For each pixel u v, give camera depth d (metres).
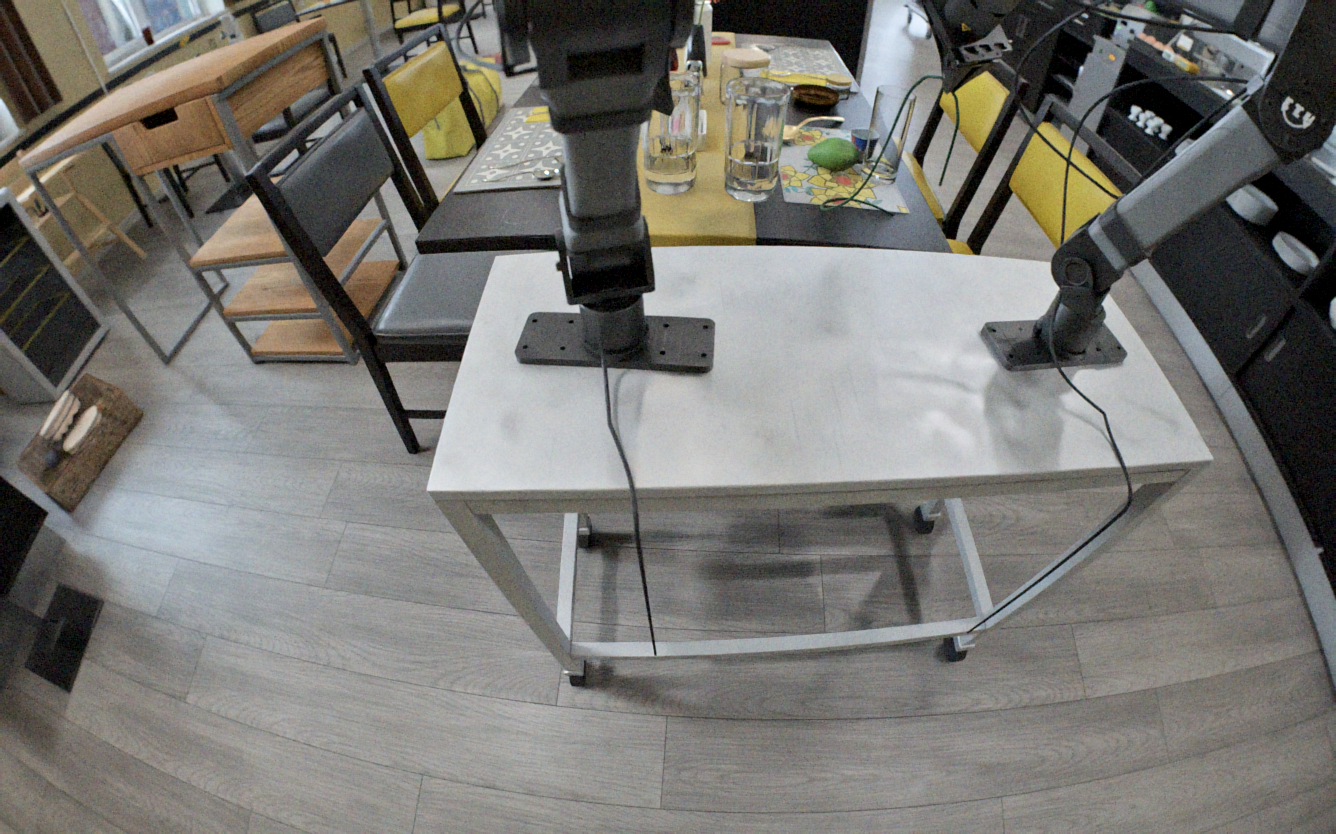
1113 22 1.938
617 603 1.194
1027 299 0.611
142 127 0.933
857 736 1.003
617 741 1.015
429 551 1.269
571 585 1.009
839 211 0.777
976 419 0.498
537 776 0.970
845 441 0.486
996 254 1.985
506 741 1.011
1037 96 2.742
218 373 1.673
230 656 1.081
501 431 0.499
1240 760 0.828
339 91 1.338
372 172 1.072
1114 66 1.927
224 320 1.508
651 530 1.301
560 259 0.467
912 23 4.671
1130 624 1.085
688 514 1.325
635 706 1.058
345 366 1.658
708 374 0.536
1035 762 0.928
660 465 0.474
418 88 1.269
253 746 0.958
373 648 1.120
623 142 0.315
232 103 0.971
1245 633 1.018
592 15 0.210
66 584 1.152
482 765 0.979
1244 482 1.304
